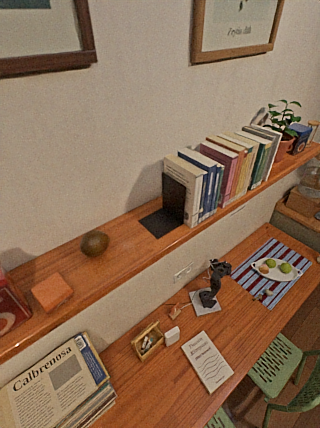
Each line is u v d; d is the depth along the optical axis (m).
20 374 0.906
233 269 1.629
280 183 1.740
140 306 1.274
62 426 0.827
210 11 0.635
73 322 0.958
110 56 0.540
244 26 0.739
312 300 2.241
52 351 0.964
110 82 0.569
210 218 0.803
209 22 0.650
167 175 0.735
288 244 1.800
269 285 1.529
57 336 0.936
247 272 1.606
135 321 1.327
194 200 0.692
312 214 1.838
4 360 0.500
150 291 1.261
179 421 1.029
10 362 0.836
